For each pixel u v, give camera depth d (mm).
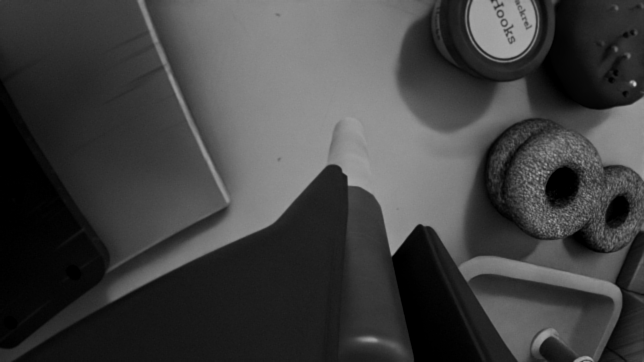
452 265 58
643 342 329
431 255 58
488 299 285
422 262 59
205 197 156
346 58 167
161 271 171
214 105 148
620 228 297
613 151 277
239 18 134
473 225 254
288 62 155
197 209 157
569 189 241
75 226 123
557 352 315
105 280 157
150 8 112
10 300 117
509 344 319
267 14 139
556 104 236
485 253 269
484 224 257
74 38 94
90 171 123
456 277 56
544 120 222
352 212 63
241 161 168
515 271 254
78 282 133
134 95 119
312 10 147
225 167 165
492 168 225
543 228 232
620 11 182
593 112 252
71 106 106
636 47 199
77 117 110
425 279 56
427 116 203
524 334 321
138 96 120
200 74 138
